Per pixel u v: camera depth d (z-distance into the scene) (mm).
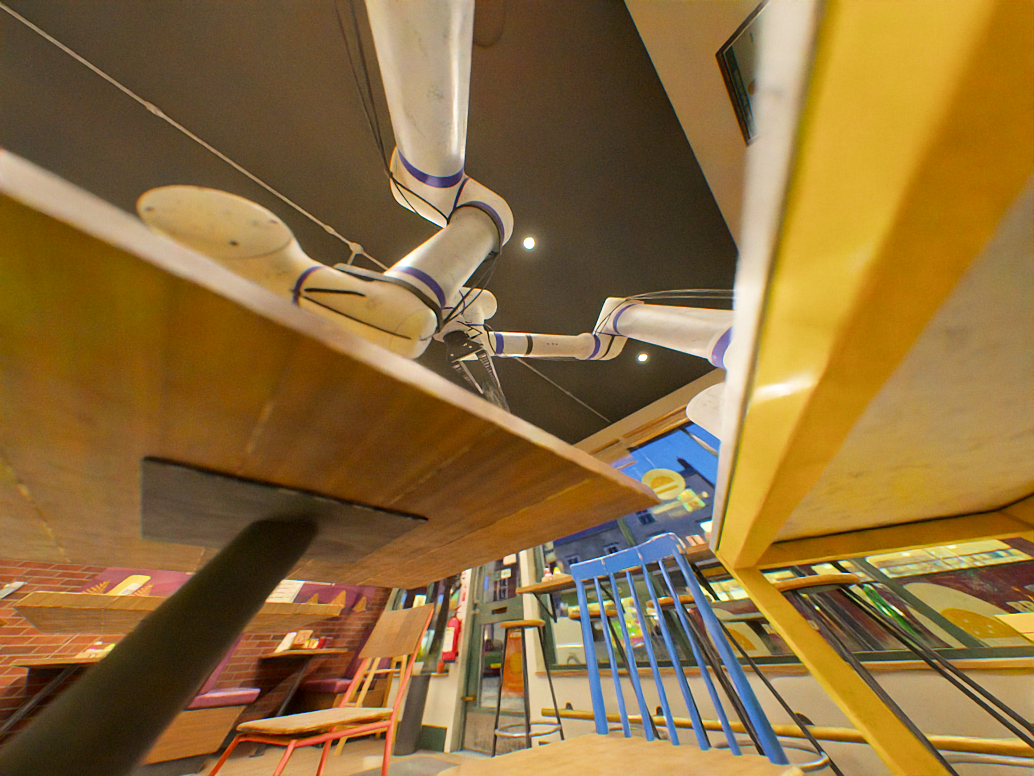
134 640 173
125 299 109
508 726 1303
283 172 1381
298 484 225
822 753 748
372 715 774
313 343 128
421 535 331
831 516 331
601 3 1066
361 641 3500
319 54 1121
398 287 301
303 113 1238
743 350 140
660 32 1069
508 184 1461
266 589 228
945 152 59
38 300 108
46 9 1016
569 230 1634
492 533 338
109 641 2443
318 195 1455
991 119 56
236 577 217
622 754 355
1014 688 802
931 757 227
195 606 194
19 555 313
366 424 173
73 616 606
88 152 1295
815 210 83
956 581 1705
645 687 1371
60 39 1065
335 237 1601
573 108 1268
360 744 2183
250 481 213
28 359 127
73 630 760
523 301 1948
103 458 186
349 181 1419
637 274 1847
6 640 2172
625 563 659
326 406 160
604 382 2579
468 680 2205
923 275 80
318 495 237
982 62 50
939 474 255
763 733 319
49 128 1233
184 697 170
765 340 126
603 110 1277
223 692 2077
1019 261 108
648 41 1123
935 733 776
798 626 320
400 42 286
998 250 105
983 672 846
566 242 1681
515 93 1225
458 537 343
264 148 1314
